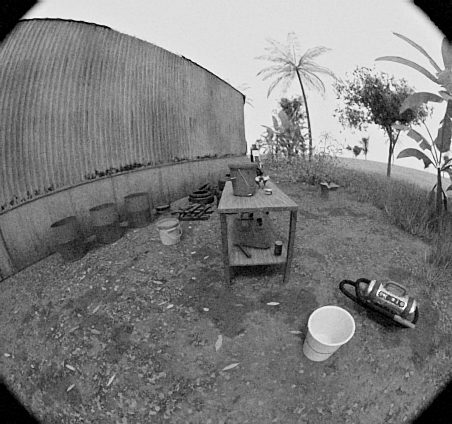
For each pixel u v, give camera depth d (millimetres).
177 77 3715
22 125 1067
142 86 2900
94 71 1865
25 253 1360
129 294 1324
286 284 1408
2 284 811
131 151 3103
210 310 1200
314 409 385
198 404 505
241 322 1076
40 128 1393
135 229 2756
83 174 2292
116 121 2641
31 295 940
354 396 359
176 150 4219
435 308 529
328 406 372
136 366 688
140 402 456
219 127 5791
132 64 2502
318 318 828
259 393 559
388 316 656
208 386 620
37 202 1571
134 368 670
